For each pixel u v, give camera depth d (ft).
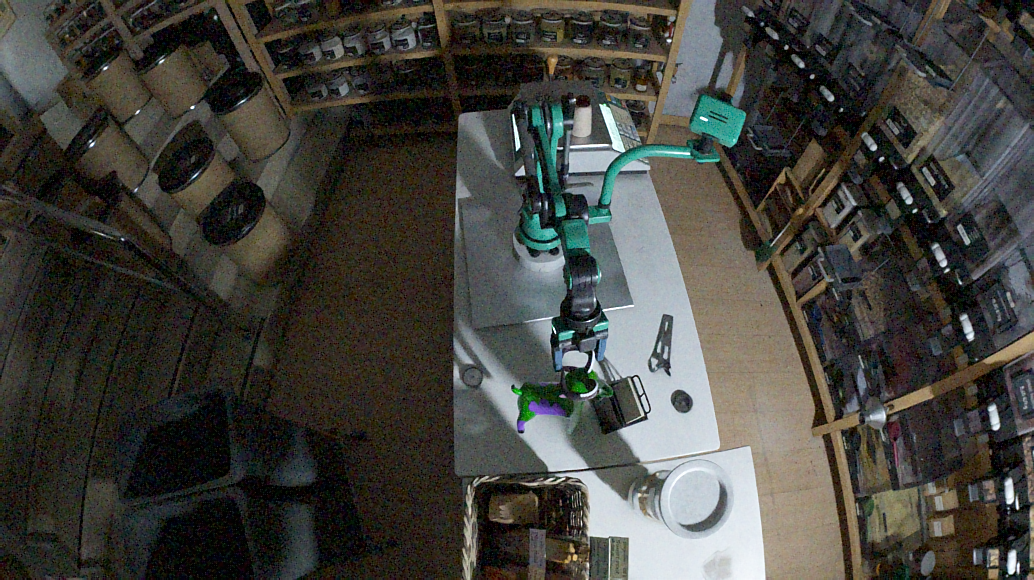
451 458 5.105
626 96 6.267
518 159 3.514
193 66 5.522
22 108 5.828
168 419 2.936
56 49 3.991
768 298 5.818
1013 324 1.499
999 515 1.331
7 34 3.445
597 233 3.286
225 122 5.586
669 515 1.517
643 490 2.078
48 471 3.055
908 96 2.345
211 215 4.933
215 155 4.909
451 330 5.965
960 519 2.458
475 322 2.990
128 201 4.044
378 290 6.372
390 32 6.315
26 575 1.859
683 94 7.073
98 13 3.791
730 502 1.505
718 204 6.751
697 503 1.542
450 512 4.771
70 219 2.697
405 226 6.936
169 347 4.827
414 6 5.047
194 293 4.255
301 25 5.281
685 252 6.318
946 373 3.194
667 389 2.681
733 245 6.325
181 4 4.281
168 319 5.059
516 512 1.983
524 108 1.924
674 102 7.297
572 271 1.576
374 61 5.956
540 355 2.872
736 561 2.067
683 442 2.499
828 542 3.946
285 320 6.162
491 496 2.189
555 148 2.168
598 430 2.594
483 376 2.829
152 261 3.517
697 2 5.227
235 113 5.463
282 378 5.761
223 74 6.679
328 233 7.017
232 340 5.471
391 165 7.704
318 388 5.659
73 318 3.879
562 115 1.968
